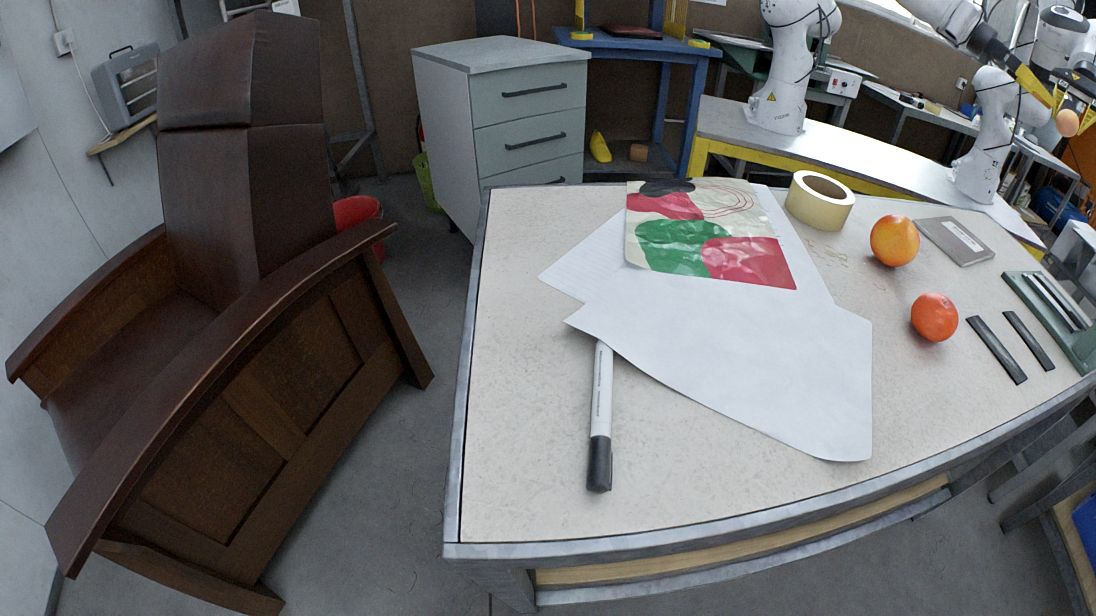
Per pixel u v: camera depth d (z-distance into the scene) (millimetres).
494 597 777
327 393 864
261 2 1479
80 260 830
